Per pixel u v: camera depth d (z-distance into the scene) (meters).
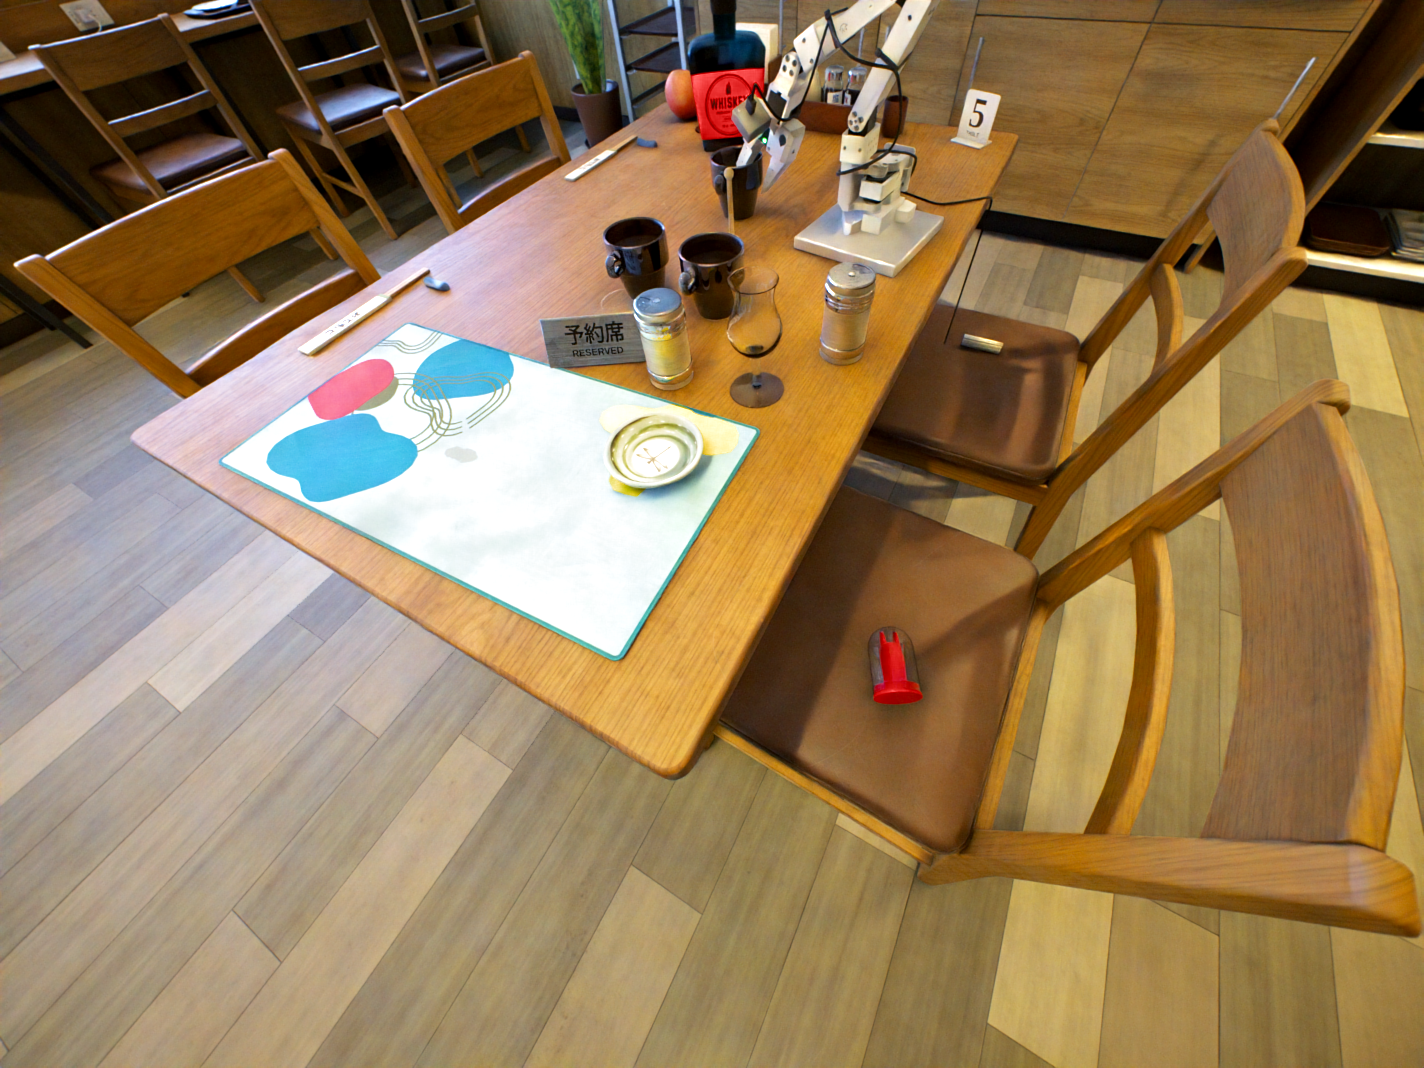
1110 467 1.365
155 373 0.773
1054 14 1.551
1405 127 1.454
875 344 0.584
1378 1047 0.731
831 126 0.946
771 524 0.447
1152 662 0.473
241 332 0.873
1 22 1.752
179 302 2.144
